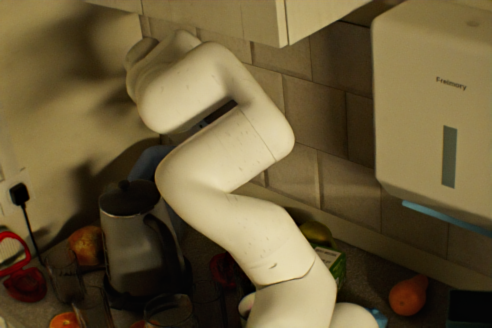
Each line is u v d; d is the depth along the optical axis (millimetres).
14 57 1546
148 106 995
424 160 1213
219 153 931
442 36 1092
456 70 1093
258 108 937
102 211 1454
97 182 1817
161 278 1502
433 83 1132
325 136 1531
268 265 922
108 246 1484
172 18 1273
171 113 993
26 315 1535
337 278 1489
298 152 1607
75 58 1664
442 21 1129
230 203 908
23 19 1534
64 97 1673
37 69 1598
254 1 1128
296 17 1142
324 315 912
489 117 1090
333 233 1662
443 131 1160
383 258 1582
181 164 934
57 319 1512
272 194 1741
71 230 1800
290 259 927
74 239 1662
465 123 1125
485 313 1352
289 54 1494
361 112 1437
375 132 1259
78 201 1790
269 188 1726
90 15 1658
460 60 1080
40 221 1723
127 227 1441
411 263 1540
